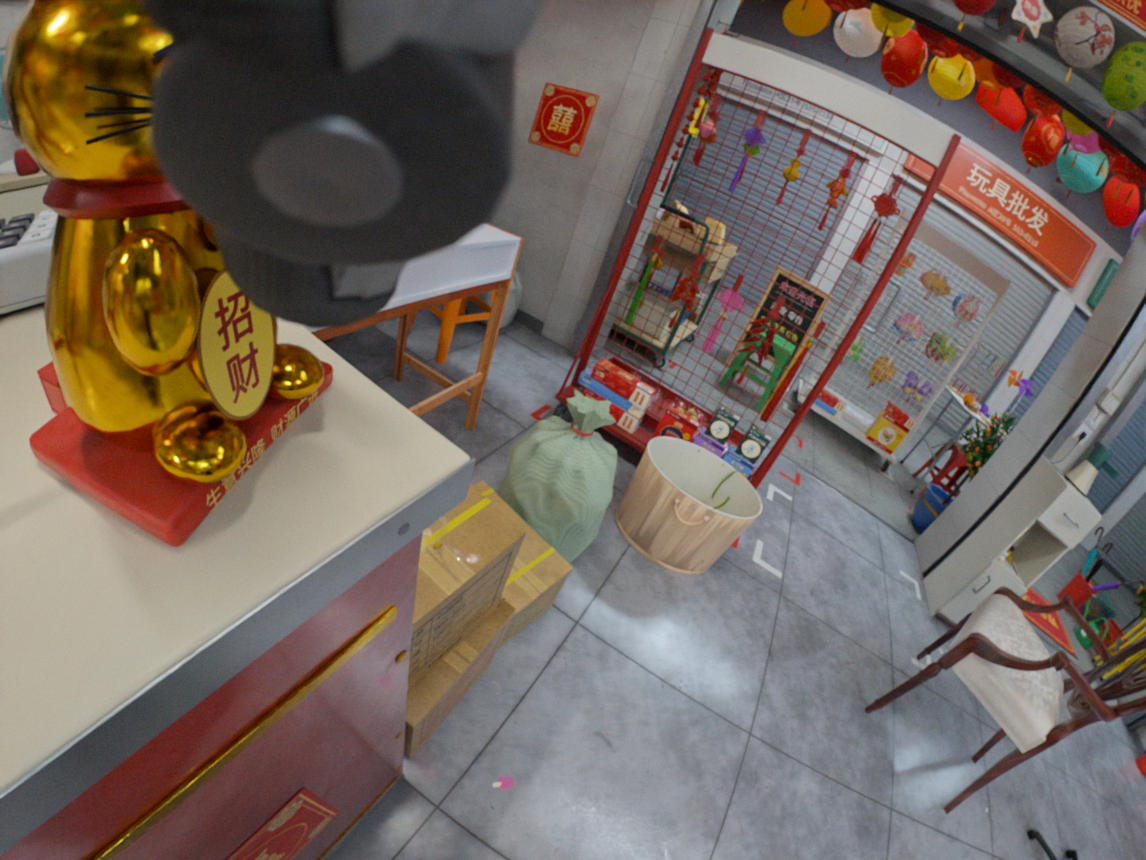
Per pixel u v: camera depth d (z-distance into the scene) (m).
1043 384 3.719
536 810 0.730
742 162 1.253
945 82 1.370
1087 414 1.151
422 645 0.545
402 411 0.196
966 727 1.105
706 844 0.729
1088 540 3.682
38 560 0.077
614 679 1.038
